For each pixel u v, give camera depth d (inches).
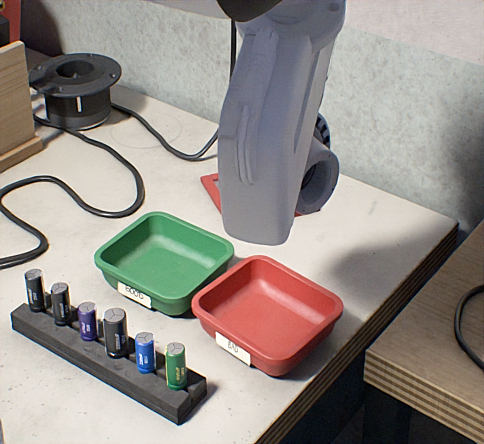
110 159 31.89
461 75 26.94
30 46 41.33
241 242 27.46
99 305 24.96
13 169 31.37
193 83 34.92
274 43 16.36
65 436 20.90
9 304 25.04
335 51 29.75
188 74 34.92
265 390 22.09
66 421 21.29
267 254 26.92
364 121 30.02
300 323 24.09
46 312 24.01
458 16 26.29
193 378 21.69
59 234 27.94
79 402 21.82
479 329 20.05
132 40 36.39
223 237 27.70
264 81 16.10
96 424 21.20
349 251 27.00
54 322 23.42
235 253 26.98
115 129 33.82
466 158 27.89
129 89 36.77
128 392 21.85
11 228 28.25
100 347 22.67
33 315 23.76
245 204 17.11
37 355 23.26
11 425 21.20
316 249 27.11
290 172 17.14
